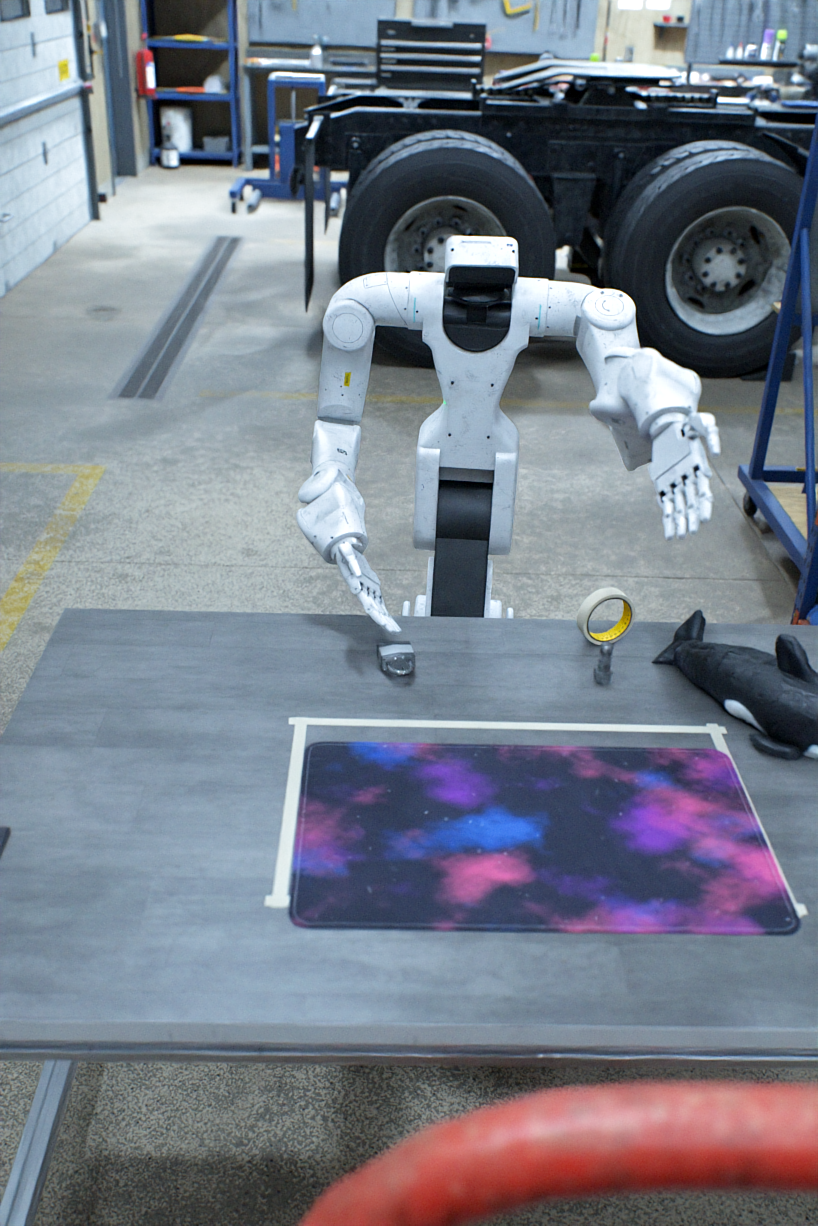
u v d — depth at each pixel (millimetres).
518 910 1362
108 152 9363
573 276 7675
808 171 3719
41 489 4343
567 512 4340
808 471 3679
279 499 4345
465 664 1840
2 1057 1238
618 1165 632
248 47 10944
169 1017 1208
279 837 1462
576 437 5039
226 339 6122
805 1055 1267
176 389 5393
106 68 9886
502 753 1633
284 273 7445
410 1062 1254
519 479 4602
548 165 6056
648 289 5598
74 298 6723
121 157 10320
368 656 1850
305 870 1408
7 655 3320
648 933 1340
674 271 5833
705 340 5732
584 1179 635
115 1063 2118
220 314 6542
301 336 6223
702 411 5400
